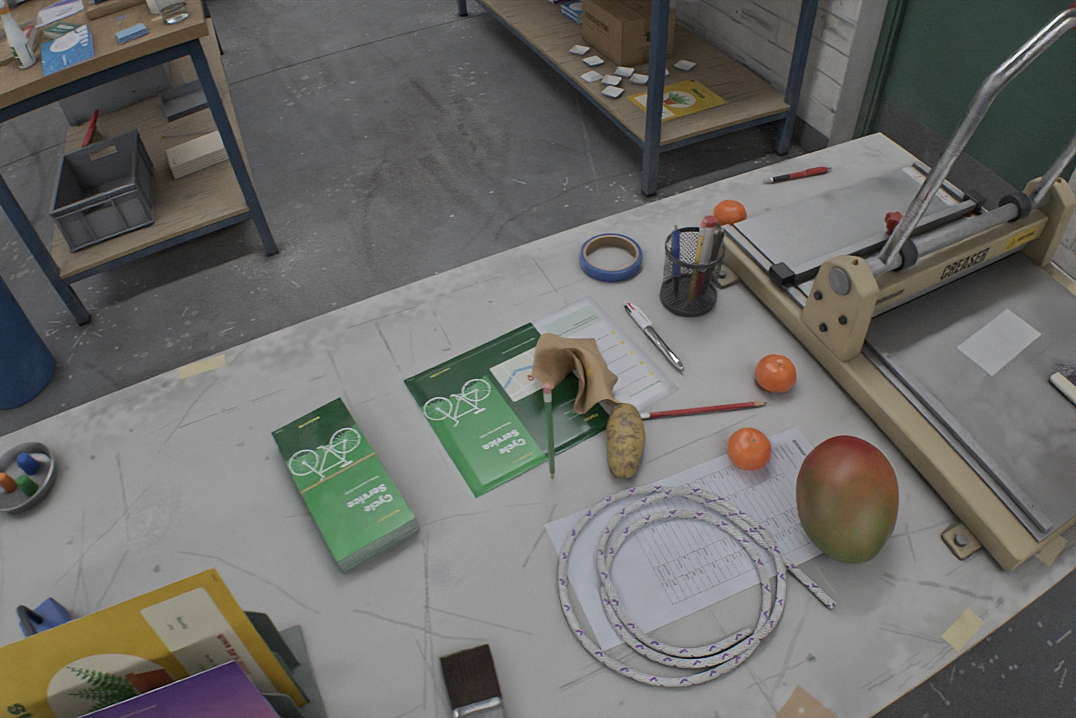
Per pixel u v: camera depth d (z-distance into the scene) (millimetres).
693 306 973
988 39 1878
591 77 2614
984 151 2054
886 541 749
